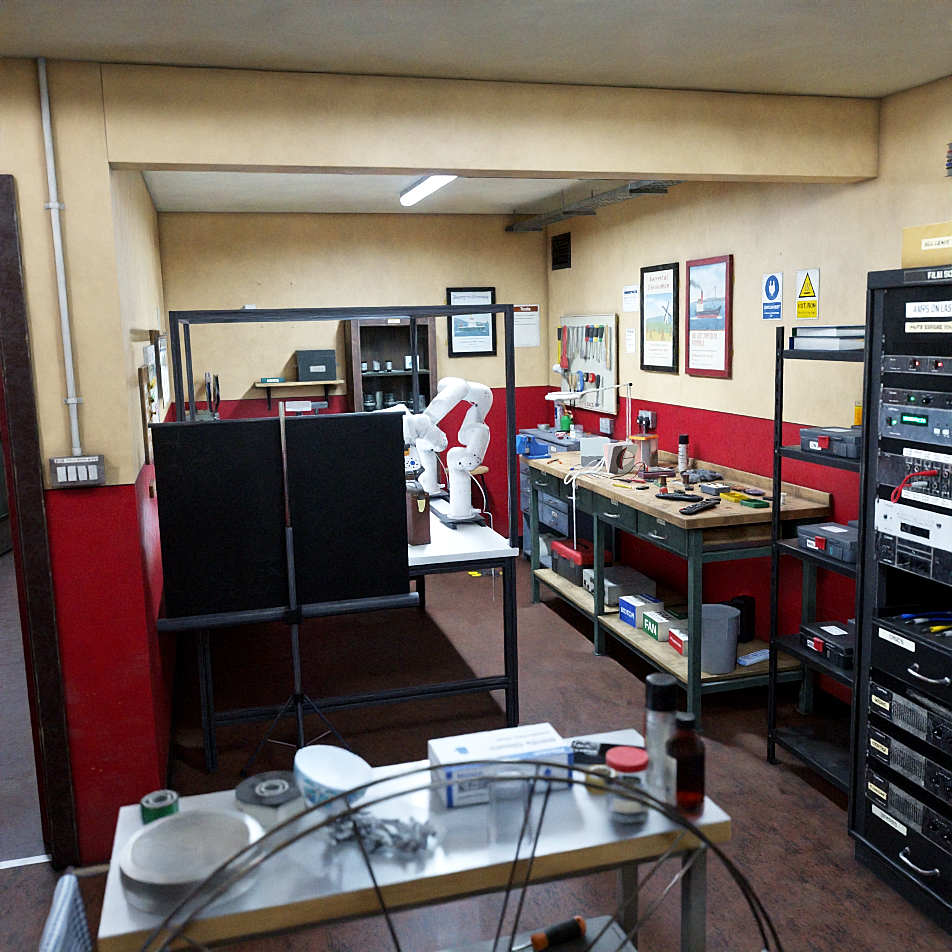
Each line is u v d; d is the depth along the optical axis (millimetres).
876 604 2687
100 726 2910
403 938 2553
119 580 2865
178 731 3919
